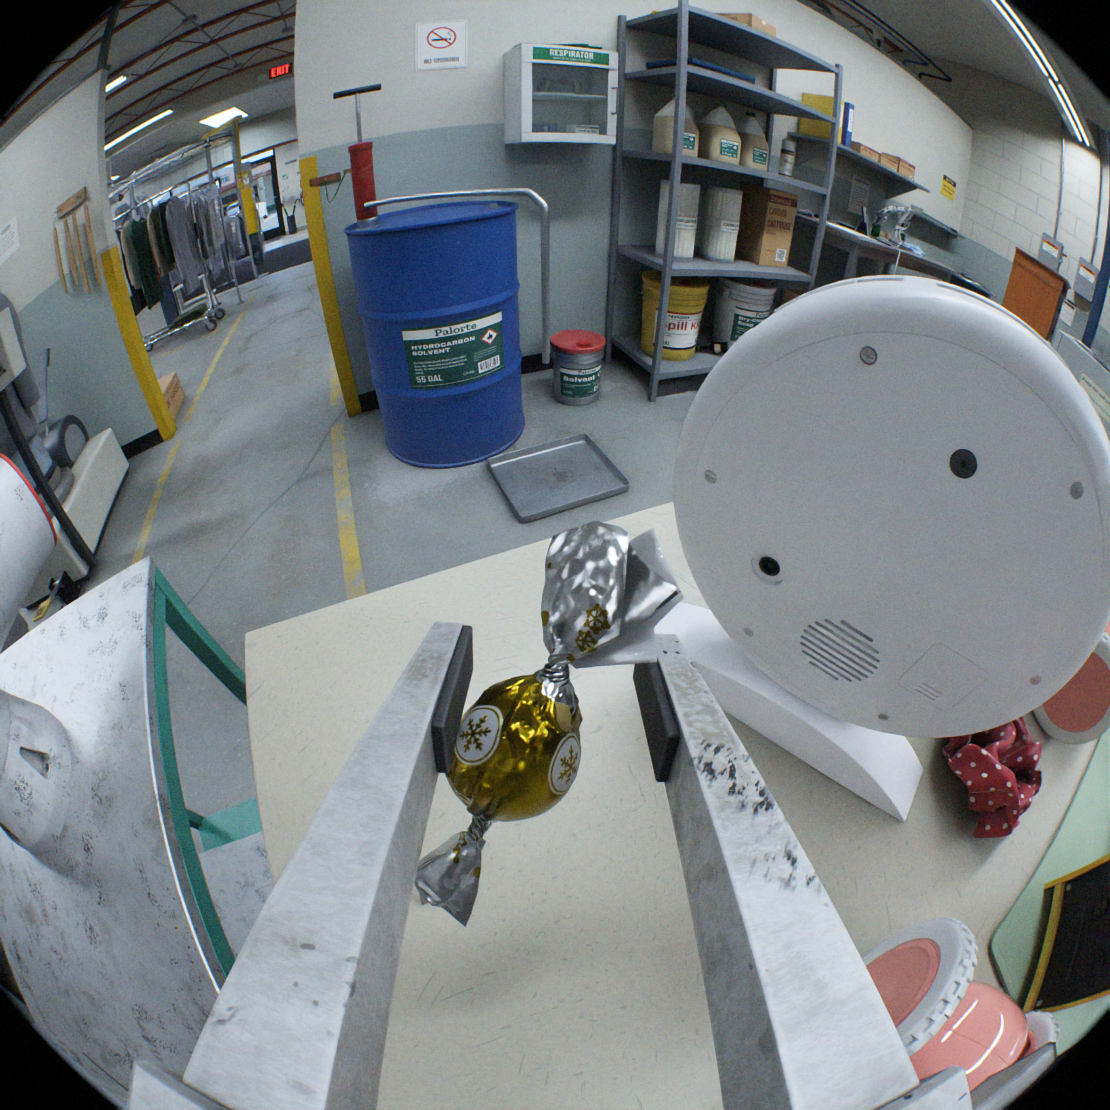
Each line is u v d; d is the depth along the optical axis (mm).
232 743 986
